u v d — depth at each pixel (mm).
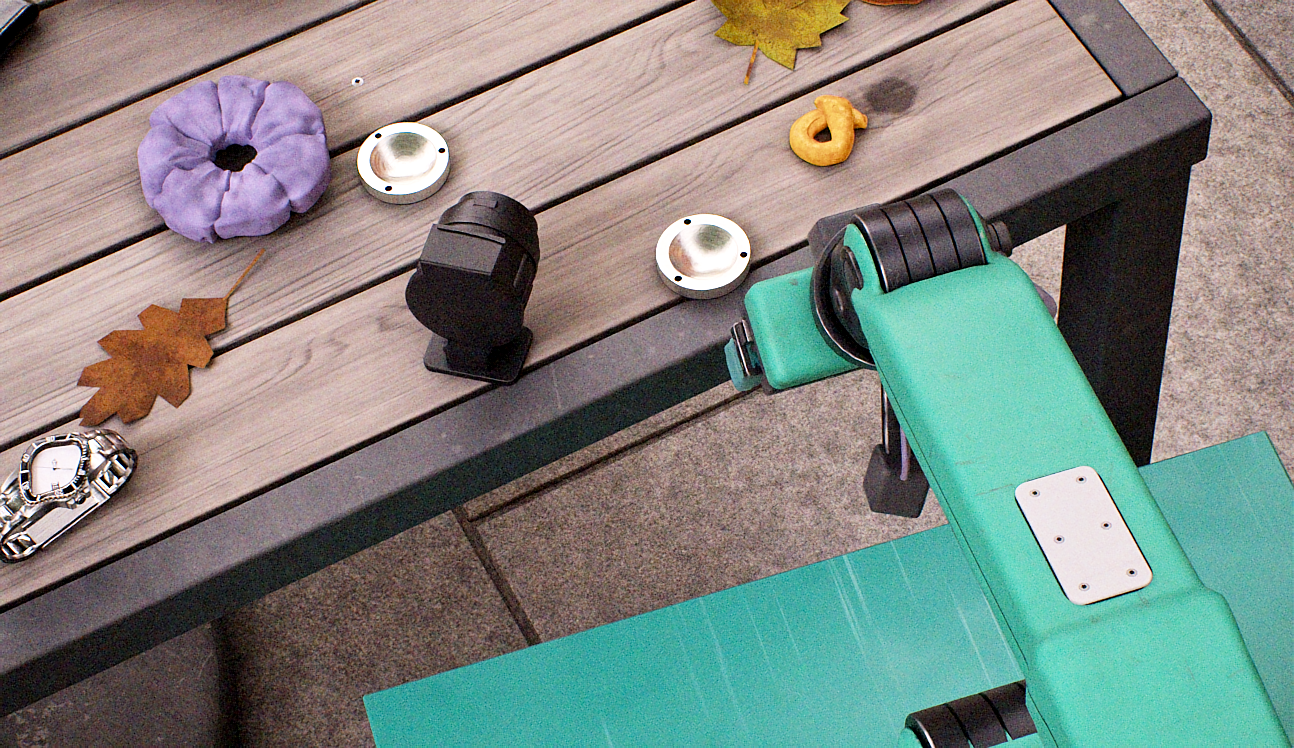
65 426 1630
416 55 1759
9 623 1564
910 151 1698
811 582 1751
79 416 1640
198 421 1627
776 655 1726
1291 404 2473
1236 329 2517
